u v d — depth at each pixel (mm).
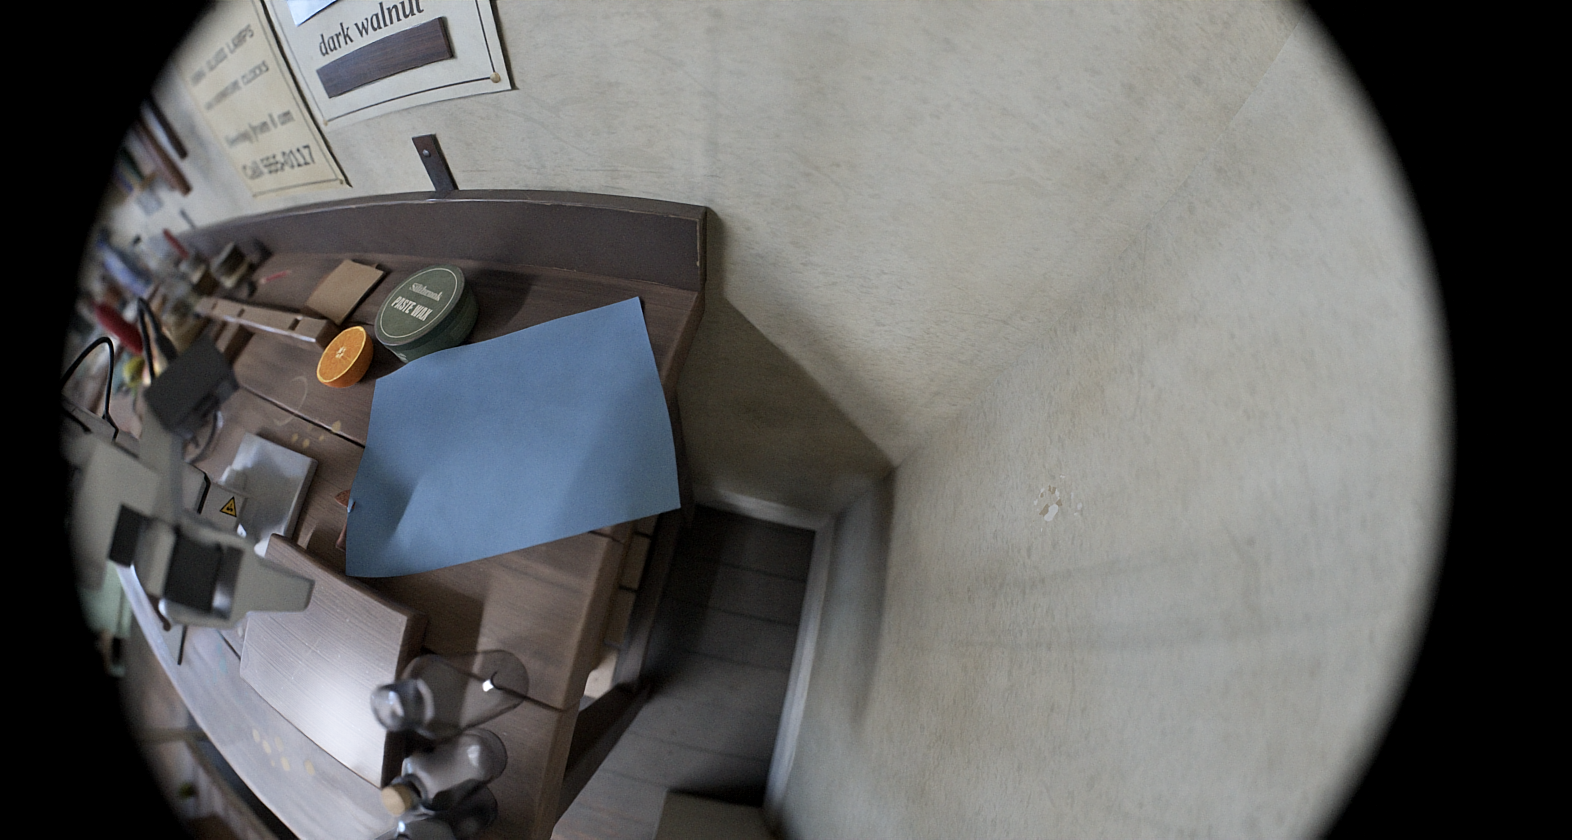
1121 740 139
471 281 356
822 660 794
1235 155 106
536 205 295
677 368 358
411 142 244
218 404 83
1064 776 165
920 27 148
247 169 215
